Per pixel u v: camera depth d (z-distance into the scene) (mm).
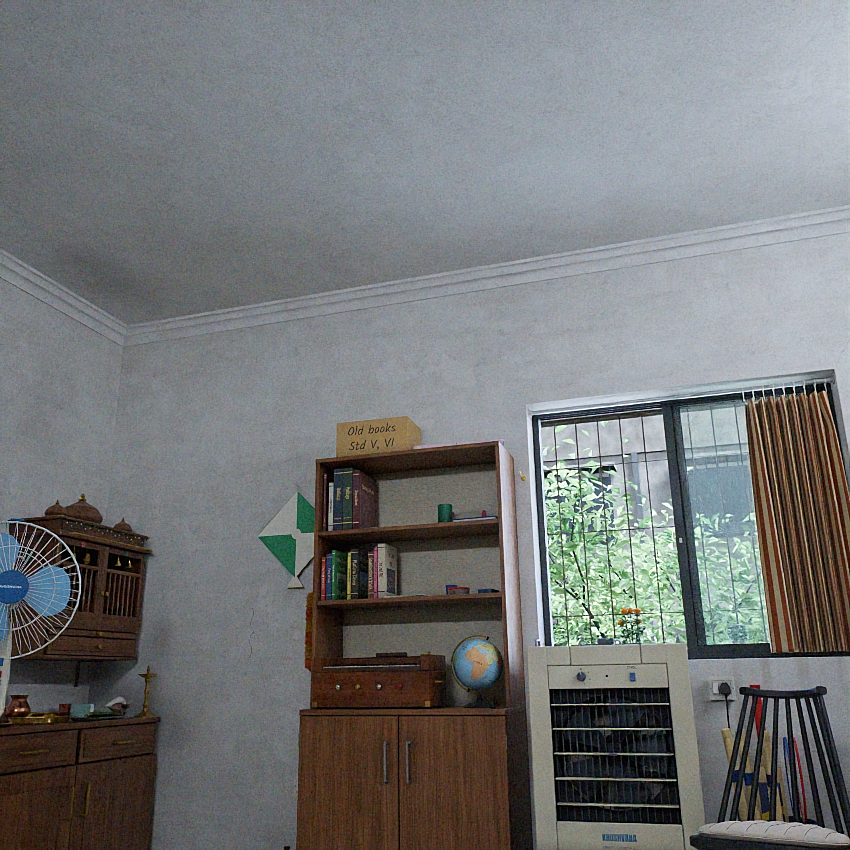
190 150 3093
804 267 3586
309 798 3218
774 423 3479
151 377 4543
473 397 3906
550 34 2562
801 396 3464
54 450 4068
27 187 3308
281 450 4155
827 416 3415
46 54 2612
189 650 4005
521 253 3881
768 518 3366
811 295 3543
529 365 3862
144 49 2597
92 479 4308
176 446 4363
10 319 3885
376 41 2579
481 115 2925
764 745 2838
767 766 2826
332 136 3026
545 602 3668
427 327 4088
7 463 3775
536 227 3659
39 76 2706
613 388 3704
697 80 2769
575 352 3808
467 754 3078
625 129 3012
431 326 4083
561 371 3804
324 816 3181
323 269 4004
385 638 3705
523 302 3961
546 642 3619
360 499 3664
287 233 3677
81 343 4339
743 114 2941
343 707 3292
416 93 2811
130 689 4047
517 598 3507
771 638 3224
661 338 3698
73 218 3533
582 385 3753
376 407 4053
